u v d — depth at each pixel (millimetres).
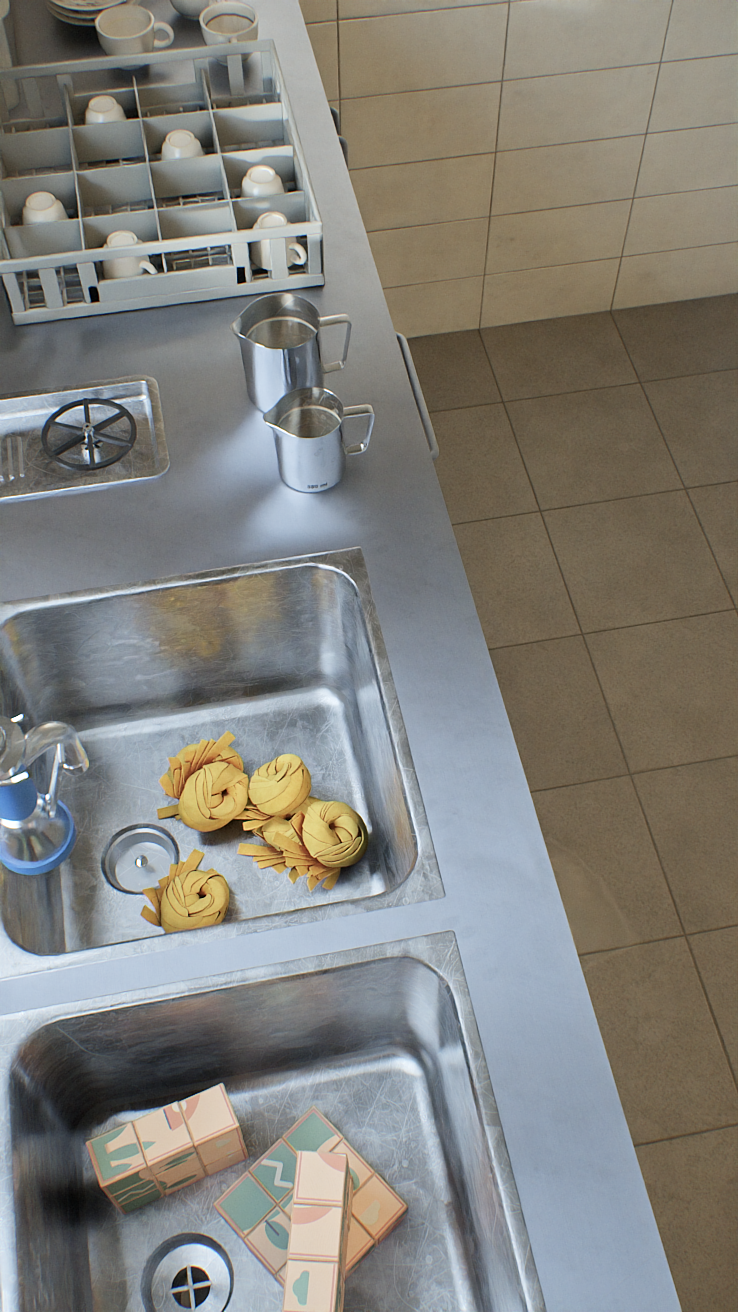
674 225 2809
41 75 1817
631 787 2327
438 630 1424
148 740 1632
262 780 1525
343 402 1604
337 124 2076
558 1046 1181
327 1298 1131
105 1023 1213
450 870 1272
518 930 1240
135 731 1636
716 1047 2079
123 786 1598
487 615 2526
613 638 2499
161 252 1622
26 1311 1071
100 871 1537
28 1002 1200
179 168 1757
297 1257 1148
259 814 1535
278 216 1694
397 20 2295
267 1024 1303
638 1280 1077
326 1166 1188
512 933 1238
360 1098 1398
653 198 2737
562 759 2357
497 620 2520
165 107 1894
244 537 1491
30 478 1564
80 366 1635
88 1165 1356
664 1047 2079
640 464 2735
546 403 2826
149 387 1610
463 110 2472
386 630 1423
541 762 2354
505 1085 1162
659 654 2480
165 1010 1215
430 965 1221
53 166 1845
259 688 1648
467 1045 1180
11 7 2054
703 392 2847
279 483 1534
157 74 1962
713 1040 2085
